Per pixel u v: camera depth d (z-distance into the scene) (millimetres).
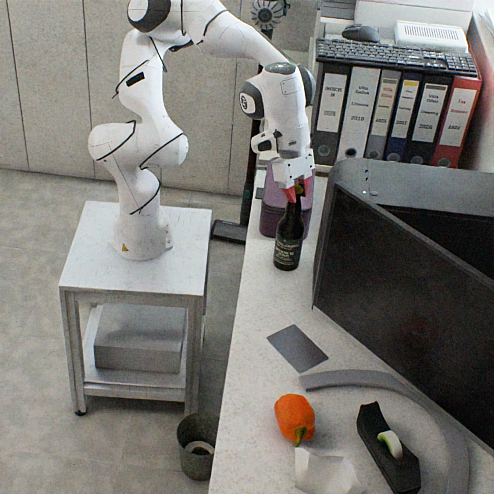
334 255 1463
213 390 2454
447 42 2102
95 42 2920
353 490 1260
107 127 1890
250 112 1659
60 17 2870
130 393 2264
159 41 1894
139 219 2016
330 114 2101
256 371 1570
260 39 1757
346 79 2030
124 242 2076
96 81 3026
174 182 3298
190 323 2062
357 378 1556
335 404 1515
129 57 1891
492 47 2190
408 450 1373
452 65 2010
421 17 2241
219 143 3148
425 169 1620
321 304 1557
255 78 1643
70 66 2996
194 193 3310
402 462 1338
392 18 2252
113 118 3126
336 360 1609
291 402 1416
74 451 2238
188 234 2194
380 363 1477
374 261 1379
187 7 1779
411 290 1331
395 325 1400
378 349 1466
